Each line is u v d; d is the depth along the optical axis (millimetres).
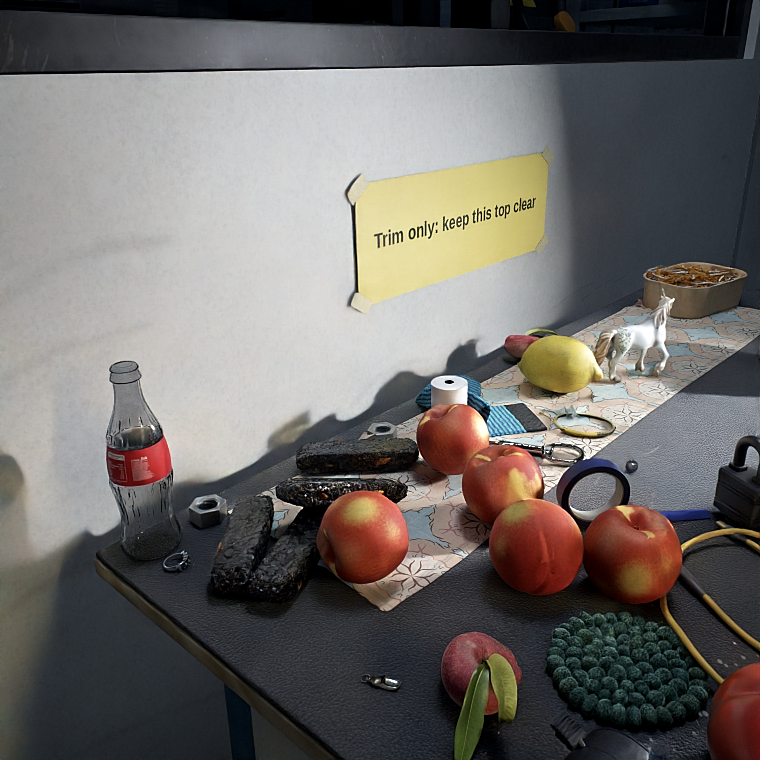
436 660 525
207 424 775
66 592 702
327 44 790
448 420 724
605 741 398
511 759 449
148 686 807
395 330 964
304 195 793
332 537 570
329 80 779
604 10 1944
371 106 833
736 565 617
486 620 561
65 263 621
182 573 622
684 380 975
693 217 1620
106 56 623
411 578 608
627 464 758
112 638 755
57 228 609
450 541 654
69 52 601
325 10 5727
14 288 596
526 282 1175
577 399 926
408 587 597
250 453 830
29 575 669
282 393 843
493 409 896
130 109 629
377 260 898
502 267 1113
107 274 651
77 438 670
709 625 552
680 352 1069
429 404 892
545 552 549
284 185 770
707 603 568
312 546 613
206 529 681
